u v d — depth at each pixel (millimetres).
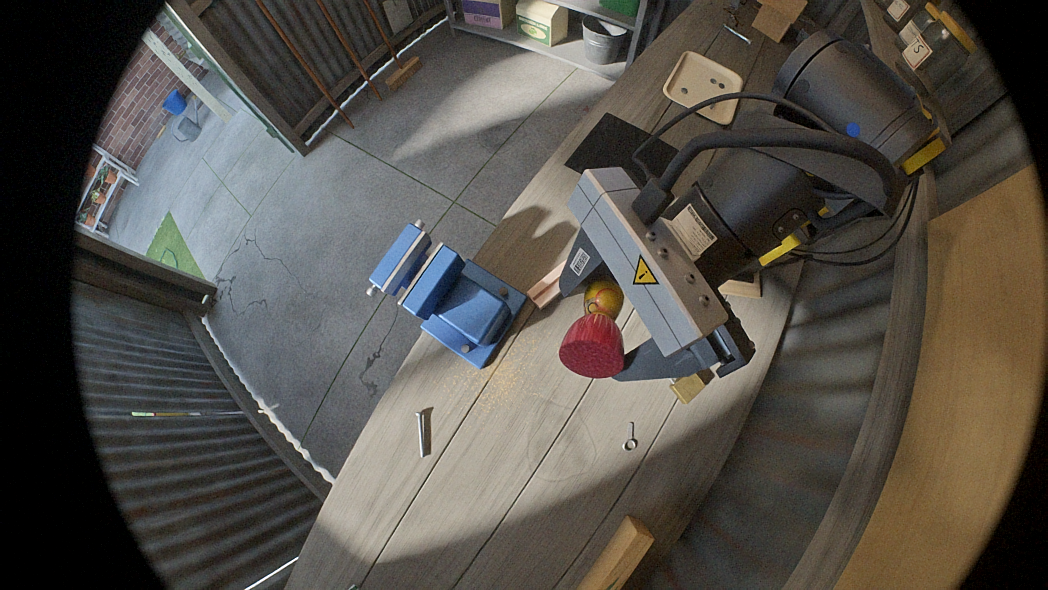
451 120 1737
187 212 1568
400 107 1765
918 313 265
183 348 1032
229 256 1494
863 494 226
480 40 1941
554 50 1765
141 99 1380
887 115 83
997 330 133
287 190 1610
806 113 108
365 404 1348
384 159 1664
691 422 533
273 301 1442
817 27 922
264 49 1027
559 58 1756
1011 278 127
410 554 455
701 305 127
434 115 1747
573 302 578
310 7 1093
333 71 1536
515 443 517
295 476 1080
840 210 116
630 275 140
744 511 433
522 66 1867
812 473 361
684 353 193
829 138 68
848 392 370
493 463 507
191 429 748
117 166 1339
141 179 1668
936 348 205
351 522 461
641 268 133
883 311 366
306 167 1652
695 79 733
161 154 1739
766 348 568
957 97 230
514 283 582
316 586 412
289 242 1527
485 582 450
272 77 1178
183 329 1137
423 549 460
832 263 429
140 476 395
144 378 659
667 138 675
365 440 504
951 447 142
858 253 485
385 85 1821
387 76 1845
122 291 762
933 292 233
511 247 598
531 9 1568
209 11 614
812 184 119
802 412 462
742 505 450
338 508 466
